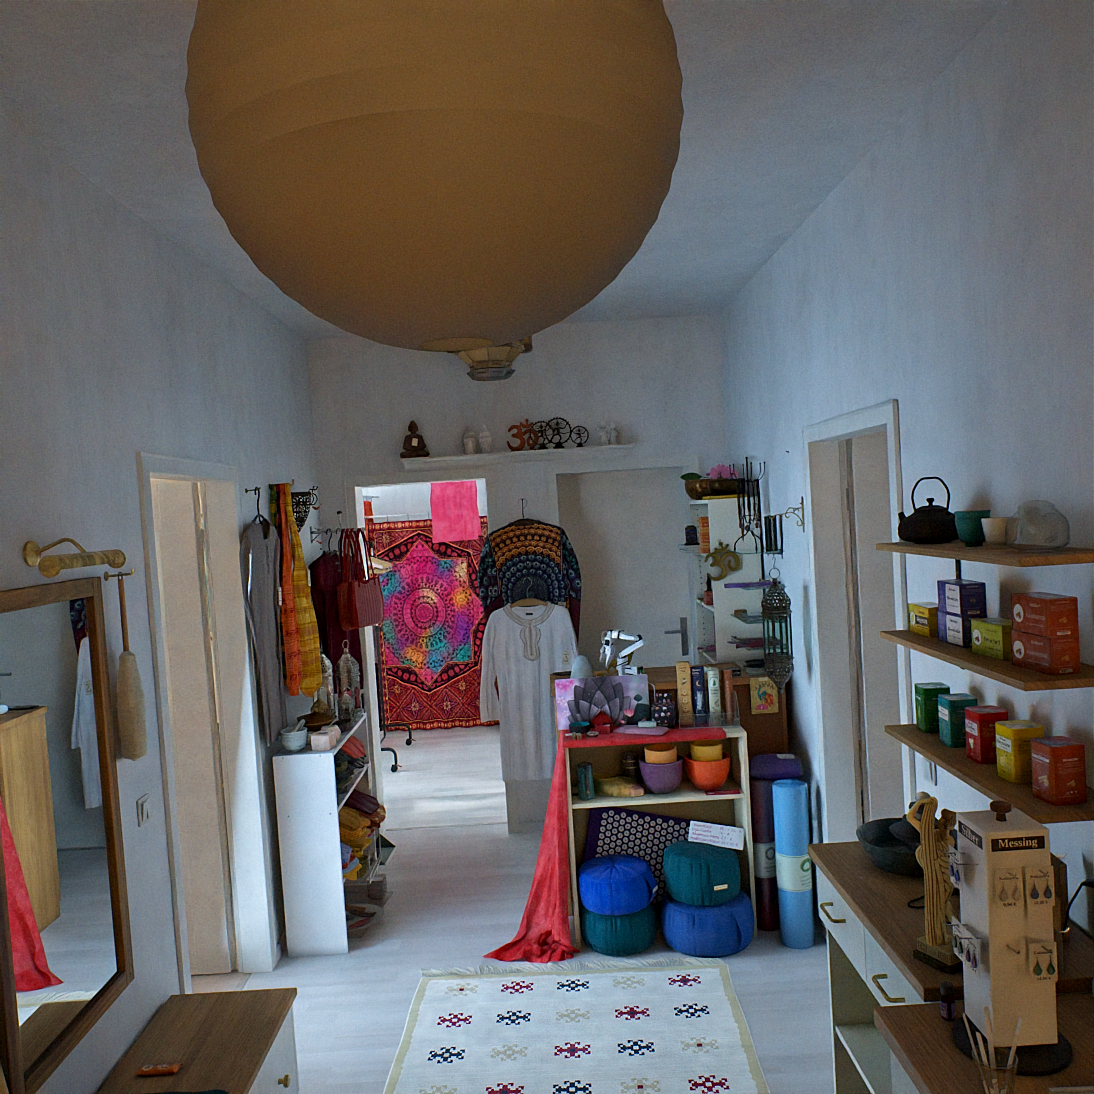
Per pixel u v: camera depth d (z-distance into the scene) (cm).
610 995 360.3
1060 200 192.5
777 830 390.5
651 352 540.0
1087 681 179.3
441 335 102.5
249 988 384.5
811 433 370.1
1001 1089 145.1
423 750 758.8
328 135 83.6
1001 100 213.2
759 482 467.4
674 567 566.1
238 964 398.9
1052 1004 158.4
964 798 255.7
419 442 534.8
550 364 540.1
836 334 337.1
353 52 80.7
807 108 258.7
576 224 92.5
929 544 235.0
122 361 292.1
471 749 752.2
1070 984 180.8
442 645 822.4
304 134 84.3
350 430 541.4
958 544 228.0
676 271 433.5
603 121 87.6
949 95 238.4
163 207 304.9
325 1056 332.0
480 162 84.5
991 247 222.0
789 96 250.2
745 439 492.2
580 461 540.7
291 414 493.9
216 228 329.6
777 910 406.9
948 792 265.9
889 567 378.3
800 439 391.0
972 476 239.2
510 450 542.1
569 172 88.2
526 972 382.8
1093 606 190.0
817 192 331.9
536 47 82.5
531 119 84.0
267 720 397.4
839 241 327.7
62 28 194.2
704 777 402.7
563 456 539.3
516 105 83.0
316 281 96.5
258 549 400.0
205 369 366.7
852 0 203.0
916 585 279.4
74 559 222.3
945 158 242.8
